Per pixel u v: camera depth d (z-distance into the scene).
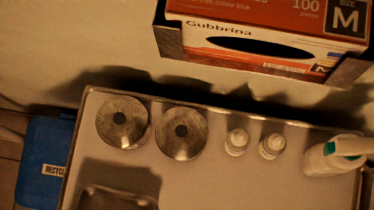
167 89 1.009
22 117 1.888
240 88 0.892
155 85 0.994
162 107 0.935
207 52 0.511
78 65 0.949
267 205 0.886
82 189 0.874
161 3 0.461
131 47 0.770
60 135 1.440
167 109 0.934
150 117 0.931
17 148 1.861
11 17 0.728
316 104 0.901
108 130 0.832
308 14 0.421
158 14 0.455
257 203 0.887
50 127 1.447
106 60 0.874
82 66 0.951
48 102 1.475
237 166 0.904
